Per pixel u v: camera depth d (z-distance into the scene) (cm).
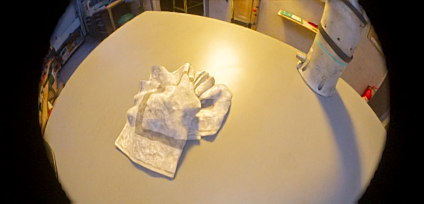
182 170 23.9
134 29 52.7
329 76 28.4
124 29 54.6
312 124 28.3
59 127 25.0
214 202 20.6
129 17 174.4
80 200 13.5
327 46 24.0
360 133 24.9
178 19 54.0
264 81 34.9
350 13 11.6
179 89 25.1
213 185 22.4
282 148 25.8
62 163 17.9
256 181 22.6
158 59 39.4
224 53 40.3
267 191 21.3
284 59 39.9
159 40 45.1
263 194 21.0
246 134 27.7
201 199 20.9
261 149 26.0
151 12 63.3
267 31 135.6
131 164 23.6
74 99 32.1
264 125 28.7
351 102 31.6
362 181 14.9
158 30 49.4
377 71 57.5
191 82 29.3
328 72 27.9
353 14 10.9
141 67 37.9
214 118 27.7
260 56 40.0
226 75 35.7
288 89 33.7
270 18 121.0
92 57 44.6
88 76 37.8
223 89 29.9
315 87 32.9
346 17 13.5
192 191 21.7
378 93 80.0
